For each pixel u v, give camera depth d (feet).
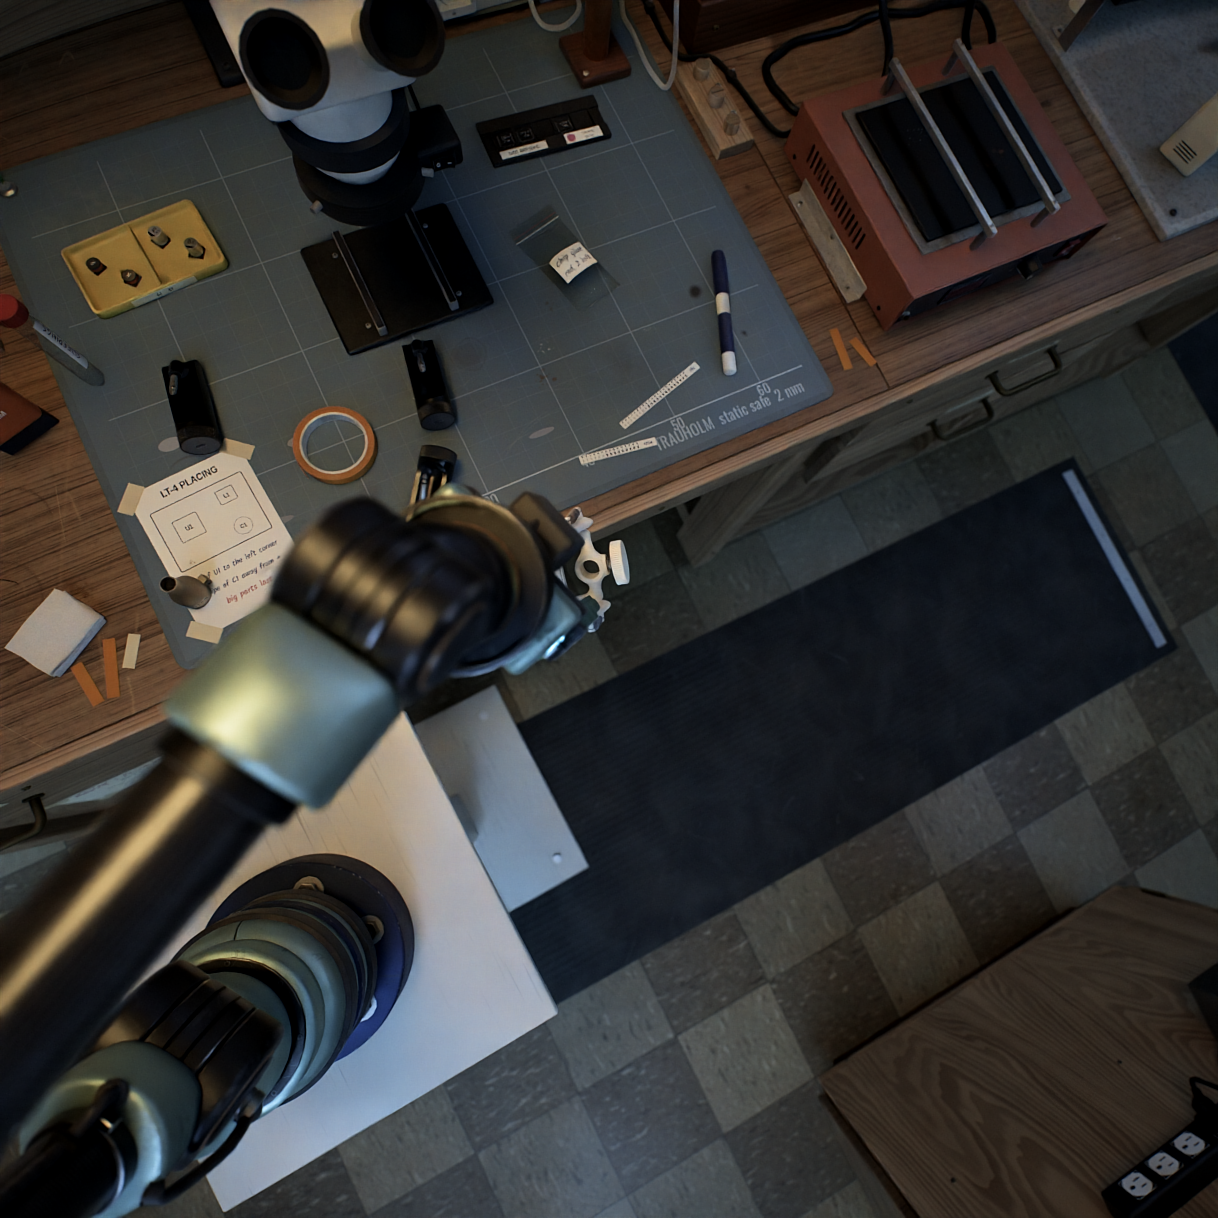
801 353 2.359
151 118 2.184
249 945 1.538
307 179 1.682
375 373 2.149
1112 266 2.609
